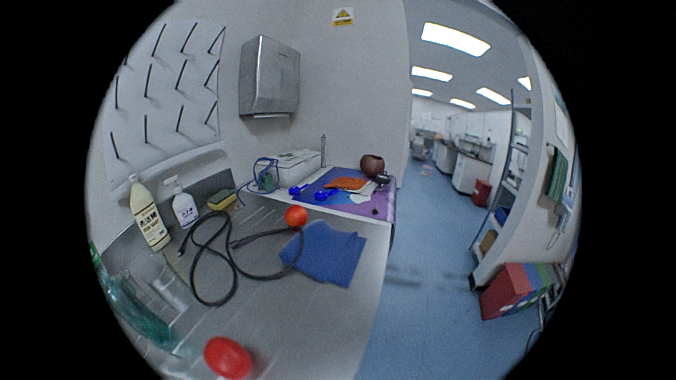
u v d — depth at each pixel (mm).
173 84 192
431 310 785
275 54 418
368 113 669
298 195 519
